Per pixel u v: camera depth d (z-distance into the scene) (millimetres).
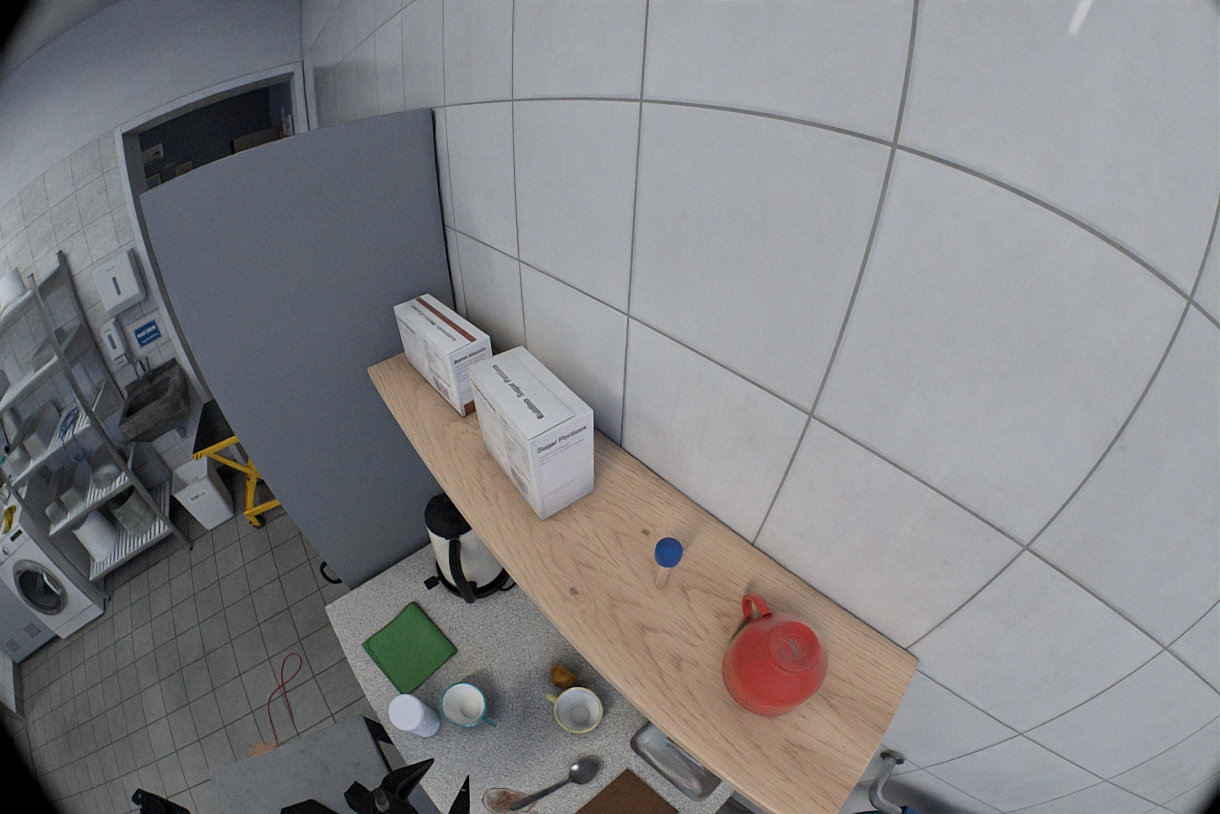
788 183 248
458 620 790
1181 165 62
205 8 753
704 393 386
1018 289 169
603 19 278
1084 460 160
